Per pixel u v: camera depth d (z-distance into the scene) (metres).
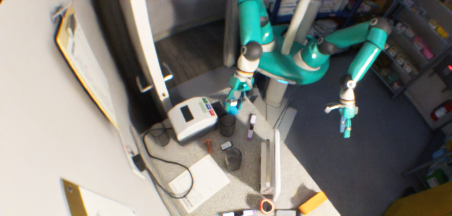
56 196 0.100
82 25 0.270
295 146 1.946
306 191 0.849
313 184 0.868
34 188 0.069
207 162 0.771
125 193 0.308
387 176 2.152
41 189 0.079
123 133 0.508
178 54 1.954
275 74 1.004
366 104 2.454
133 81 1.288
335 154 2.043
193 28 2.165
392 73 2.778
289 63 1.007
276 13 1.211
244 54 0.564
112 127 0.404
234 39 1.713
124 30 0.833
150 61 0.524
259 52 0.568
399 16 2.087
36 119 0.086
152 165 0.681
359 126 2.275
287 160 0.872
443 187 1.364
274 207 0.790
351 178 2.002
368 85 2.622
